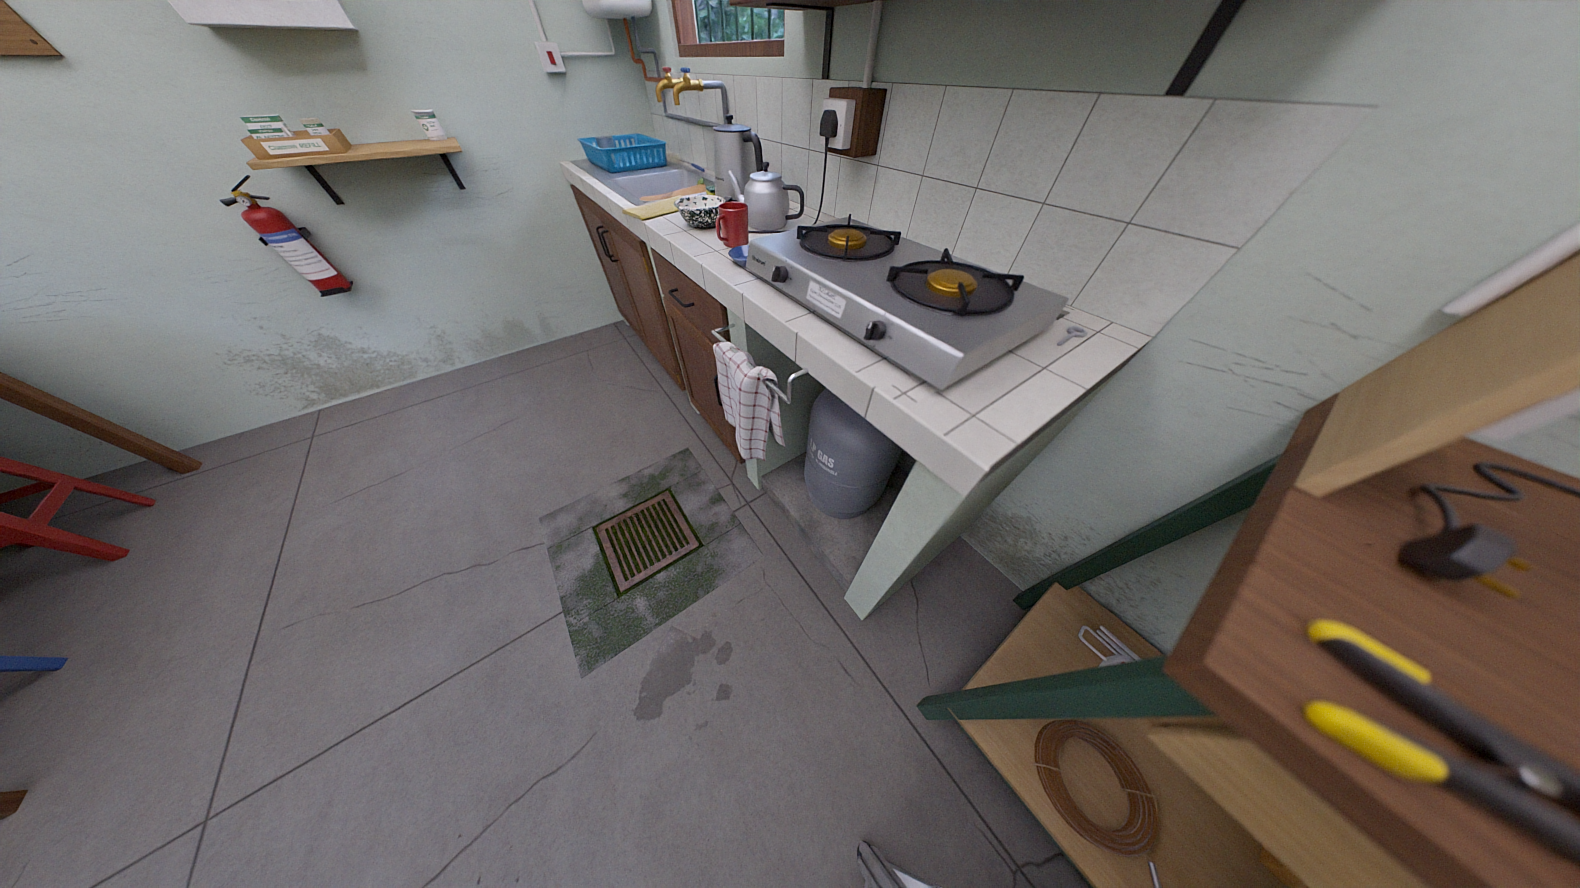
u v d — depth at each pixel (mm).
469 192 1563
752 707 937
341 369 1689
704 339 1048
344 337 1626
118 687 965
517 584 1156
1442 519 348
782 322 646
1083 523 874
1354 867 268
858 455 900
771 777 845
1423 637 278
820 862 756
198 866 751
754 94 1125
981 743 727
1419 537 335
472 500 1376
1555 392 252
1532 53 323
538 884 735
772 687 967
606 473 1466
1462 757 229
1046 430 562
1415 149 381
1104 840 609
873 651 1026
